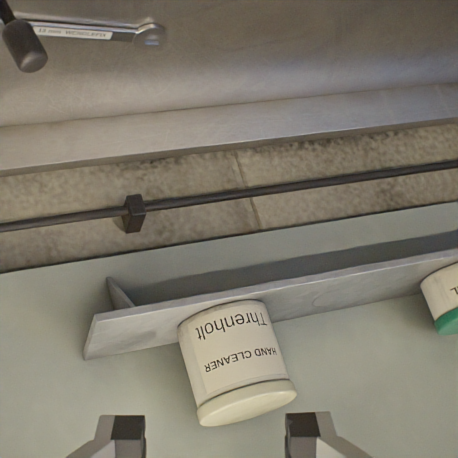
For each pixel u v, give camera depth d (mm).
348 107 953
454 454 782
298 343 796
